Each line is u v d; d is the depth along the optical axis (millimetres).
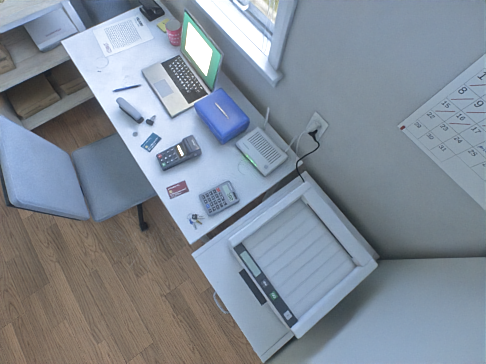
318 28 651
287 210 858
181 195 1013
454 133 512
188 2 1181
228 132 1027
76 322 1484
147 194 1305
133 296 1544
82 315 1498
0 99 1604
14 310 1494
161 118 1132
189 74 1199
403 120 597
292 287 775
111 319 1496
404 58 514
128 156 1361
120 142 1382
